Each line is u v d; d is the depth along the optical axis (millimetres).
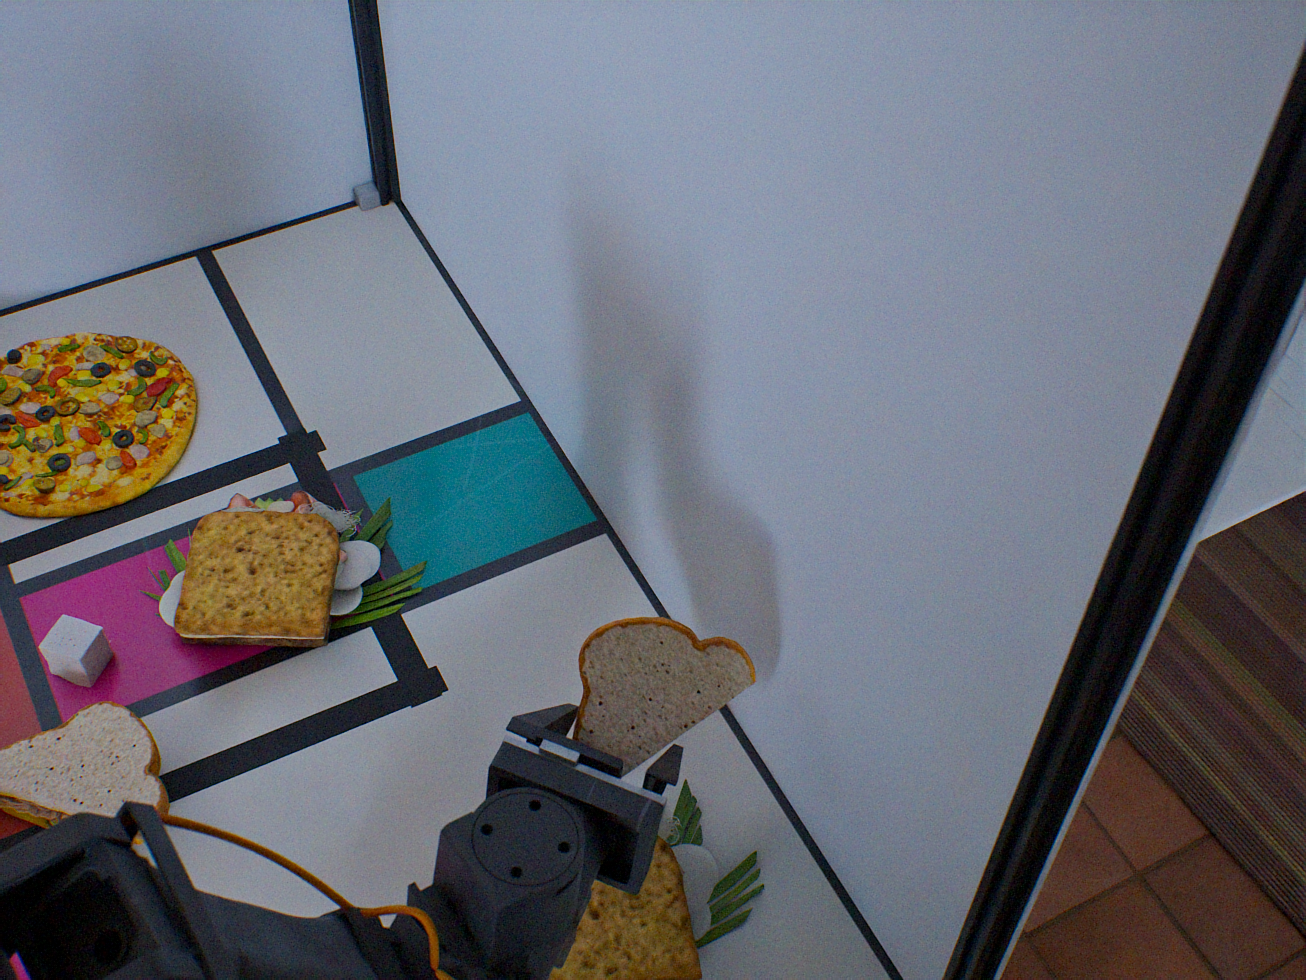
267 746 1186
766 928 1108
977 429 749
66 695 1209
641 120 973
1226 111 534
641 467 1201
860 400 845
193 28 1353
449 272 1499
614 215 1069
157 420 1369
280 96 1441
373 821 1151
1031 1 605
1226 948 1897
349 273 1500
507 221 1284
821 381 878
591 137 1056
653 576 1269
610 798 923
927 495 815
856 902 1117
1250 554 2255
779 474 974
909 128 710
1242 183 539
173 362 1409
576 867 816
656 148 968
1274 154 494
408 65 1380
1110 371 642
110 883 661
